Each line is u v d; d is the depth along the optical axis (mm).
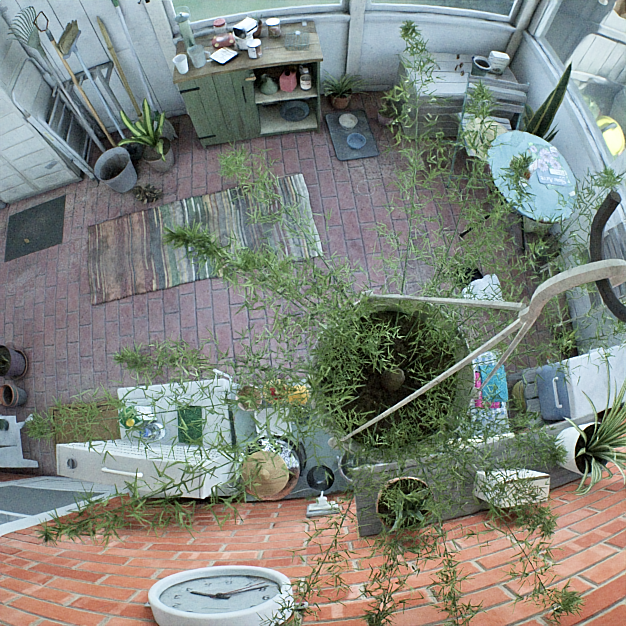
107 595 585
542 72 2182
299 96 2428
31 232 2733
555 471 948
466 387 547
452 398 549
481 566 605
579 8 1532
